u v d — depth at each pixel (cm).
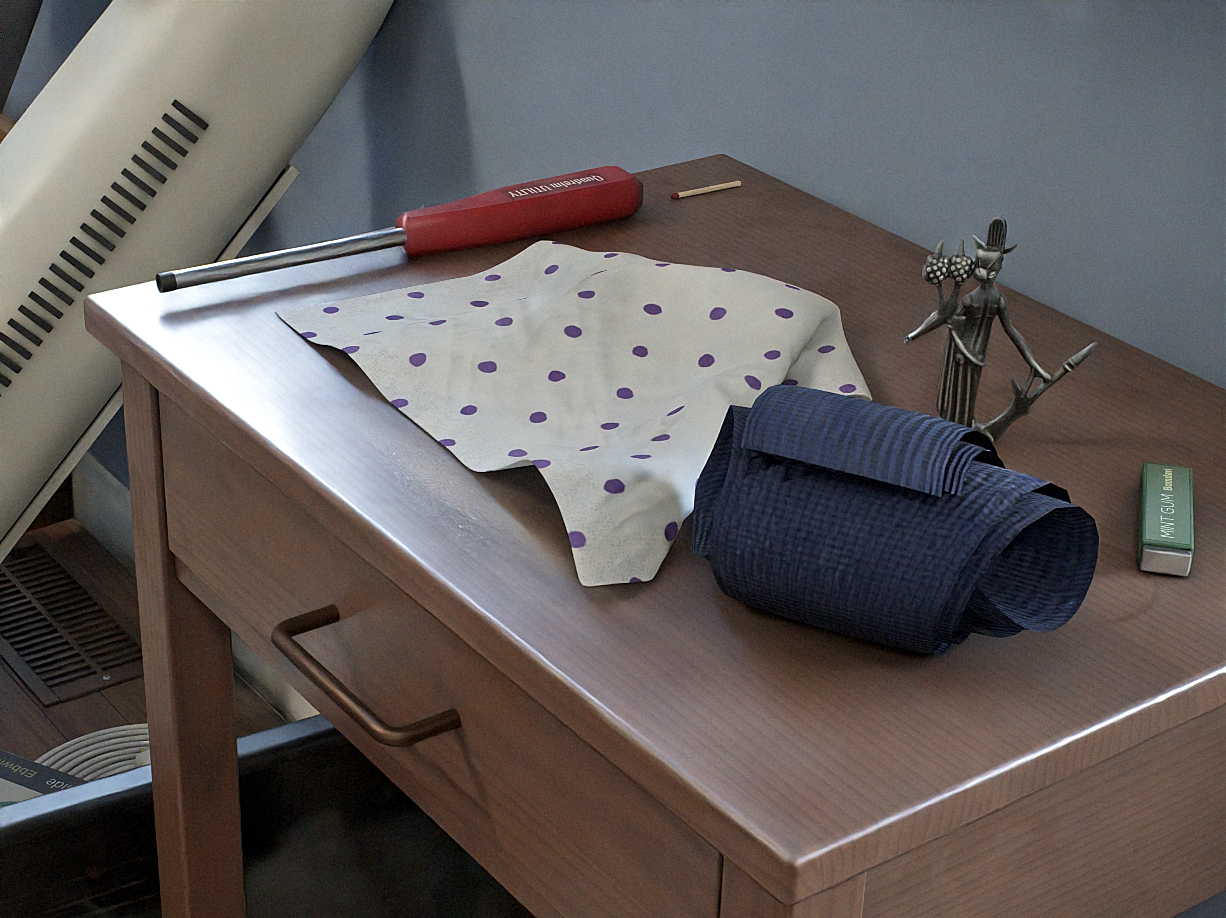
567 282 107.7
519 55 146.6
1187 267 105.0
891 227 121.2
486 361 99.8
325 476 92.2
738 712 77.8
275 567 100.5
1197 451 96.9
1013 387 95.9
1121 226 107.7
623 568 84.7
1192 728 85.7
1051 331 107.8
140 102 144.2
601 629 82.4
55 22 209.0
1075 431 98.2
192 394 99.7
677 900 79.3
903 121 118.3
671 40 132.9
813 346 103.2
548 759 84.4
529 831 87.1
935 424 79.3
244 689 207.2
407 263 112.6
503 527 88.9
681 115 134.0
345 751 133.9
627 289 104.4
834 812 72.9
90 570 225.3
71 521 234.0
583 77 141.3
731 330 102.0
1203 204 103.3
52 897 127.0
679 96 133.7
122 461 223.4
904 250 116.4
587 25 139.5
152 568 112.4
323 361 102.0
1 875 124.5
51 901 127.1
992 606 78.6
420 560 86.4
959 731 77.2
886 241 117.4
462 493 91.3
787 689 79.2
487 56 149.8
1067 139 109.1
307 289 109.3
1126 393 101.9
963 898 80.8
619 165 140.5
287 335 104.4
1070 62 107.7
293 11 146.5
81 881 127.6
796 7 123.0
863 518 78.2
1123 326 109.2
